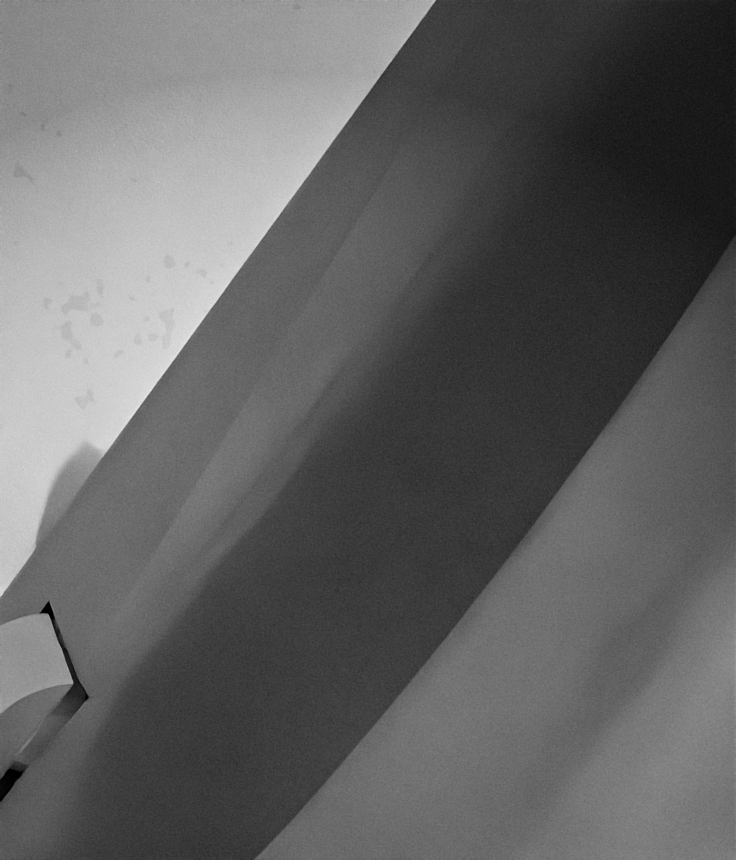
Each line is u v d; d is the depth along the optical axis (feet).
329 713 0.369
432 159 0.320
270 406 0.334
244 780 0.372
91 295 0.762
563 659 0.257
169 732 0.359
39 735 0.358
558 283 0.320
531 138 0.305
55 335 0.763
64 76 0.743
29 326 0.760
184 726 0.359
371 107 0.340
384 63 0.769
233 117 0.760
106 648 0.352
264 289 0.349
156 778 0.363
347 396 0.324
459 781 0.265
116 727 0.354
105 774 0.356
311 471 0.331
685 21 0.296
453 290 0.315
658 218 0.318
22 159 0.746
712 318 0.256
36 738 0.359
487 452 0.339
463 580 0.357
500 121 0.309
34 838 0.353
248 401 0.340
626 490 0.258
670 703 0.247
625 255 0.321
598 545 0.259
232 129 0.761
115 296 0.764
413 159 0.325
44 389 0.766
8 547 0.776
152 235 0.763
